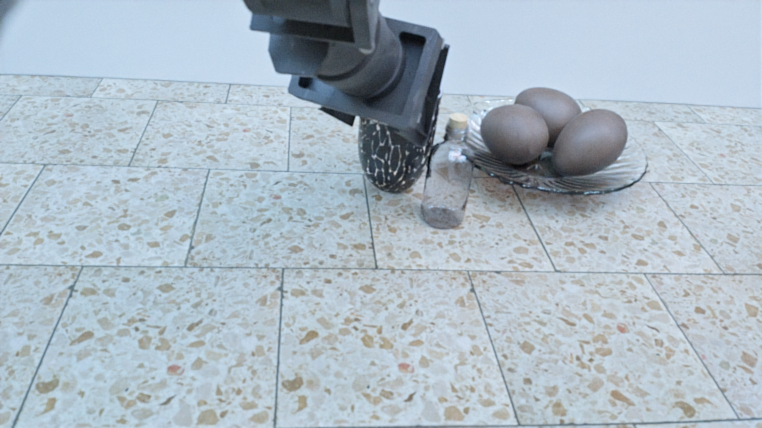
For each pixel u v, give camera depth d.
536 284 0.506
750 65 0.821
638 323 0.478
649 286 0.516
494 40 0.775
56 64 0.747
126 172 0.592
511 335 0.456
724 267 0.547
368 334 0.444
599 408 0.408
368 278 0.494
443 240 0.545
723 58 0.813
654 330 0.473
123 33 0.733
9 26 0.717
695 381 0.434
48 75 0.754
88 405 0.377
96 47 0.740
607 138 0.602
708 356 0.455
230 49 0.754
